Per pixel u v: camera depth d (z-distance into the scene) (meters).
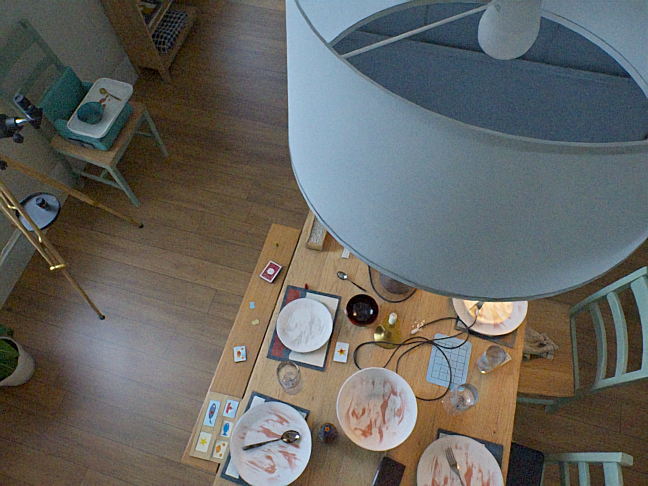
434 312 1.848
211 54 3.526
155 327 2.669
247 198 2.994
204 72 3.454
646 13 0.620
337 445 1.665
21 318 2.727
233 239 2.878
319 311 1.854
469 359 1.765
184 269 2.809
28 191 2.770
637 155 0.341
